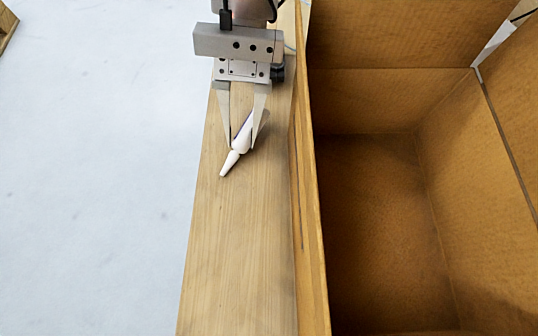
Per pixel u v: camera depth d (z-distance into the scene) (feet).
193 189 4.385
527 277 0.891
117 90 5.067
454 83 1.189
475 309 1.120
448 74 1.134
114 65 5.289
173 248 4.025
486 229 1.055
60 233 4.048
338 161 1.484
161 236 4.085
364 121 1.448
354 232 1.339
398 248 1.317
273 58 0.944
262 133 1.553
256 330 1.177
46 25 5.622
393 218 1.373
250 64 1.129
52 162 4.474
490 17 0.922
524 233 0.899
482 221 1.074
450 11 0.898
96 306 3.699
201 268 1.265
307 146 0.588
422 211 1.393
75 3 5.897
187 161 4.569
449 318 1.208
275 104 1.633
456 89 1.206
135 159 4.548
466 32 0.967
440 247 1.326
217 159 1.480
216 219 1.355
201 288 1.232
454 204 1.233
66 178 4.378
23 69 5.173
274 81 1.643
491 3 0.881
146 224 4.145
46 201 4.223
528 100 0.887
